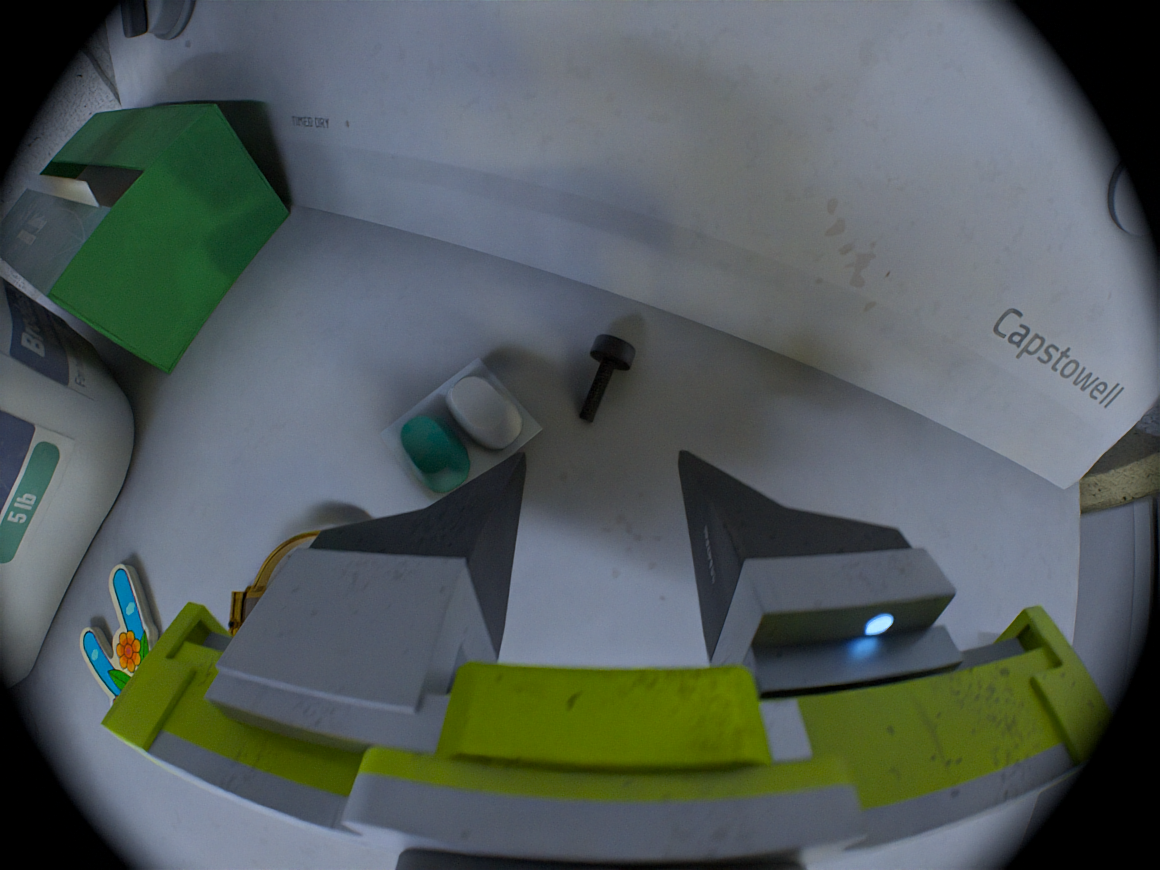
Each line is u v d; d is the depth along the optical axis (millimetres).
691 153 128
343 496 142
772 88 105
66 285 101
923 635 59
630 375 158
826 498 142
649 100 121
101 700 110
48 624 115
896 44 82
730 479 102
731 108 114
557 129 137
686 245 150
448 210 173
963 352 132
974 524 137
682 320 167
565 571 134
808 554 70
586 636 127
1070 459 133
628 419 152
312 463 147
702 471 109
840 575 62
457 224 176
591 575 134
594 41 113
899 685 53
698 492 102
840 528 75
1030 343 117
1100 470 652
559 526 139
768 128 114
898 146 101
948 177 99
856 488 143
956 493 142
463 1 113
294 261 180
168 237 135
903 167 104
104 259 112
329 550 78
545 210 160
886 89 92
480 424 131
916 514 139
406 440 129
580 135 136
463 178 162
